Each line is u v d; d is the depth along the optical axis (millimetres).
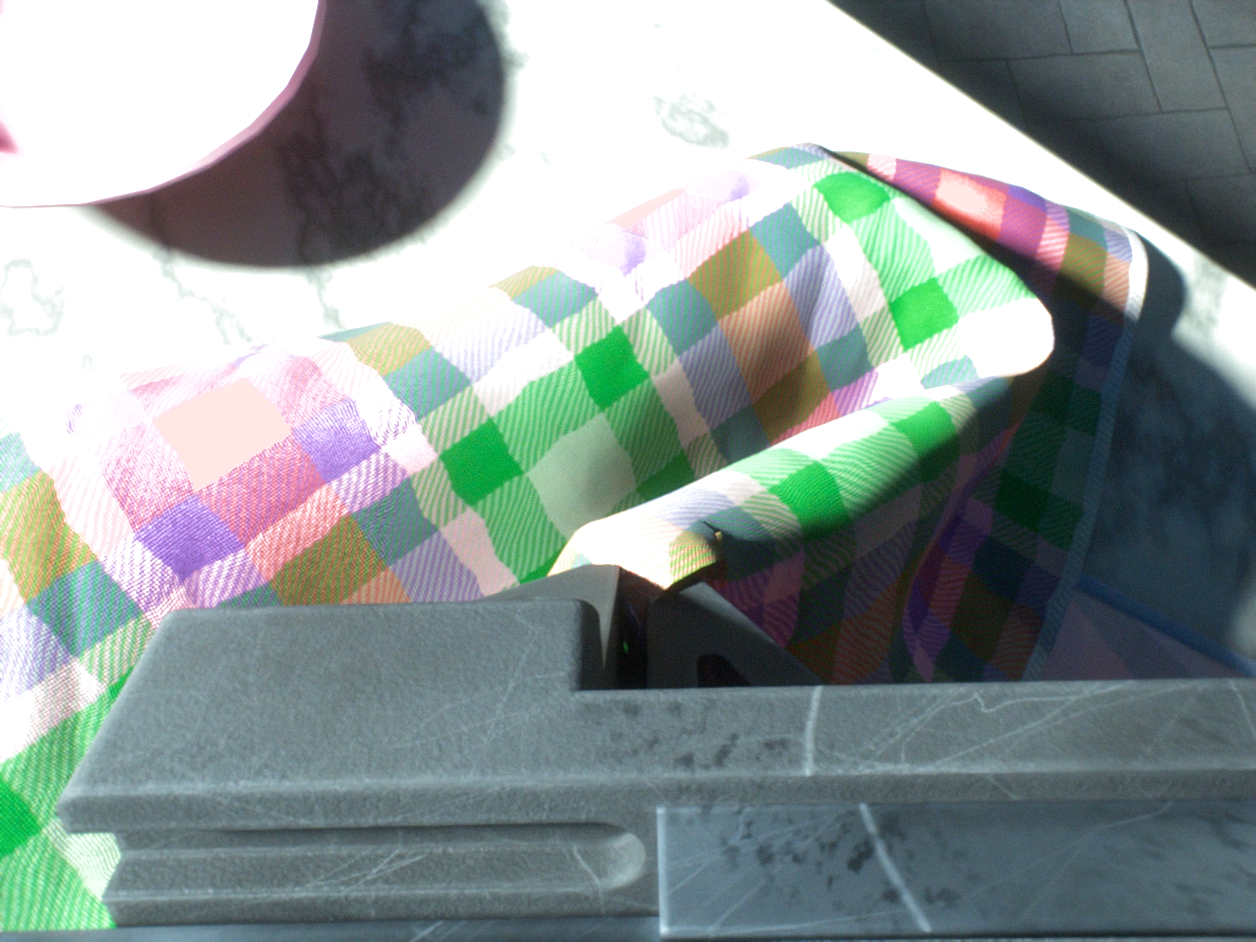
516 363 158
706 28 235
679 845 58
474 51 222
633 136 222
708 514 124
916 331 183
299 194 203
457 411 154
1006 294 177
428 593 160
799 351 181
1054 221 217
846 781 59
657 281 168
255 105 186
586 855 67
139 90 201
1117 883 55
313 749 62
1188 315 229
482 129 216
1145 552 206
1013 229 214
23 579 137
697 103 227
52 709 139
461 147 213
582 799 60
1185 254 235
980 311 179
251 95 190
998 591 192
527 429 158
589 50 228
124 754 62
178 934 61
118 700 67
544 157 216
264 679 67
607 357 162
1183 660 197
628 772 60
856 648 147
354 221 203
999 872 56
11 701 137
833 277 178
